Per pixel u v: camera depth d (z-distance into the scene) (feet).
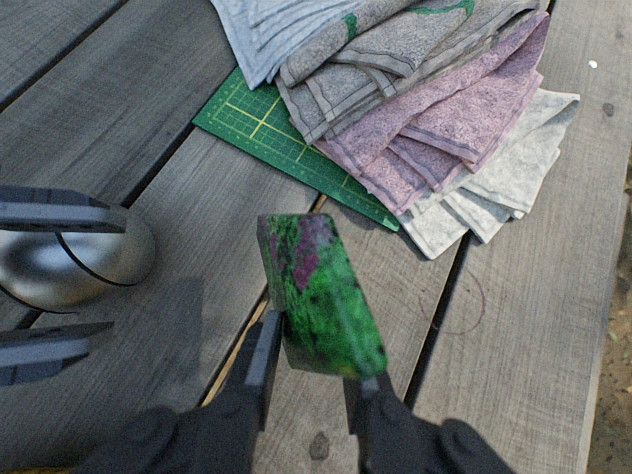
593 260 0.730
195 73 0.740
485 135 0.567
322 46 0.601
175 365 0.548
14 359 0.225
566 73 0.911
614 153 0.840
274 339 0.279
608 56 0.957
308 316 0.255
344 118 0.611
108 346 0.544
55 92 0.676
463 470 0.174
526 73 0.580
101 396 0.521
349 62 0.604
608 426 2.955
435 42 0.514
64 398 0.513
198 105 0.715
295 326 0.301
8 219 0.240
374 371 0.192
